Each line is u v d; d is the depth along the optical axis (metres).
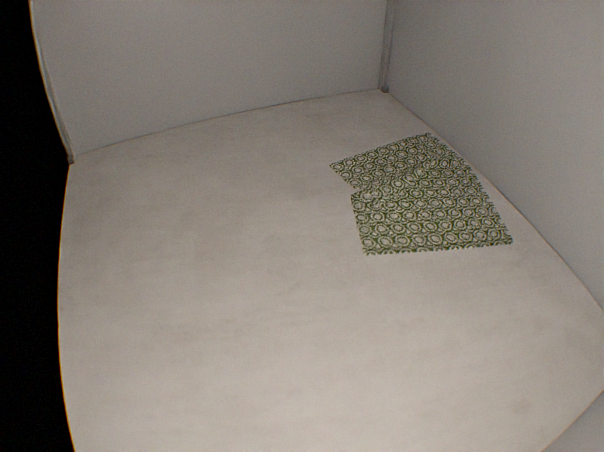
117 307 0.638
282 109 1.117
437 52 0.924
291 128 1.042
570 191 0.667
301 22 0.972
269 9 0.911
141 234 0.763
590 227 0.635
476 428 0.498
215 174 0.899
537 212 0.775
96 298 0.649
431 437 0.495
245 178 0.889
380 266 0.717
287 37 0.991
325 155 0.956
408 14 0.971
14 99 0.824
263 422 0.514
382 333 0.619
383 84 1.211
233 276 0.695
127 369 0.558
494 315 0.640
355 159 0.940
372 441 0.495
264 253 0.734
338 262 0.722
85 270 0.692
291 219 0.798
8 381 0.887
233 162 0.932
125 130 0.990
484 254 0.739
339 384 0.558
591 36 0.473
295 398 0.541
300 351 0.596
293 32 0.986
